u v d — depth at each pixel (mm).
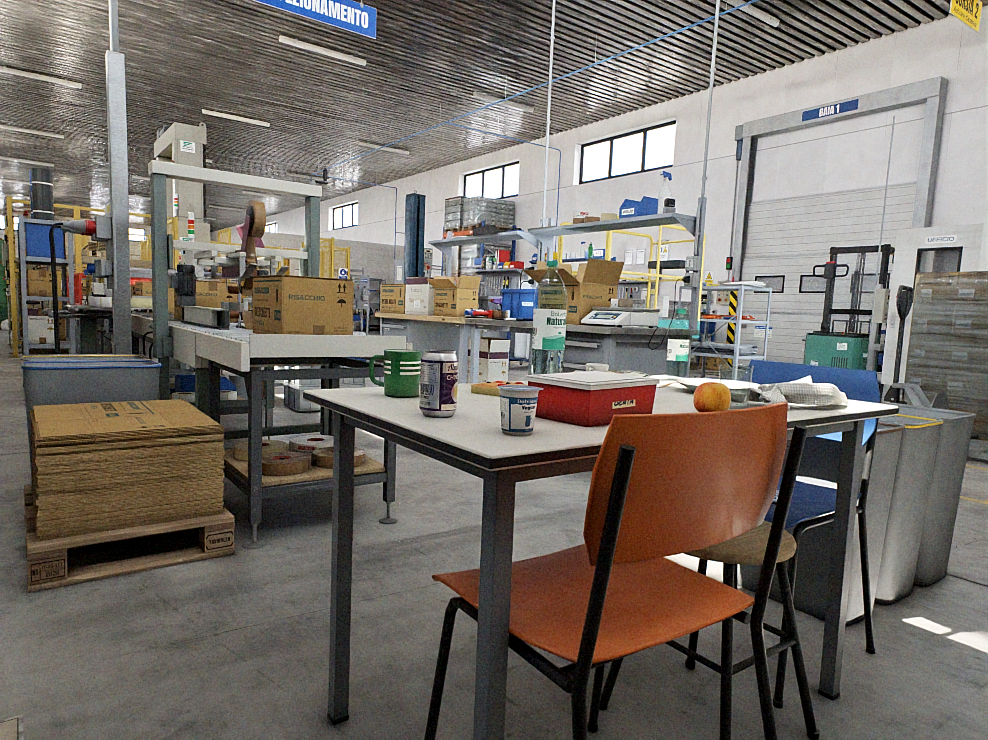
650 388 1207
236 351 2367
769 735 1080
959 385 5309
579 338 3688
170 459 2258
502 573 950
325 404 1306
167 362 3776
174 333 3280
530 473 972
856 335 8300
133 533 2180
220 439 2354
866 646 1876
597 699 1441
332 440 3032
